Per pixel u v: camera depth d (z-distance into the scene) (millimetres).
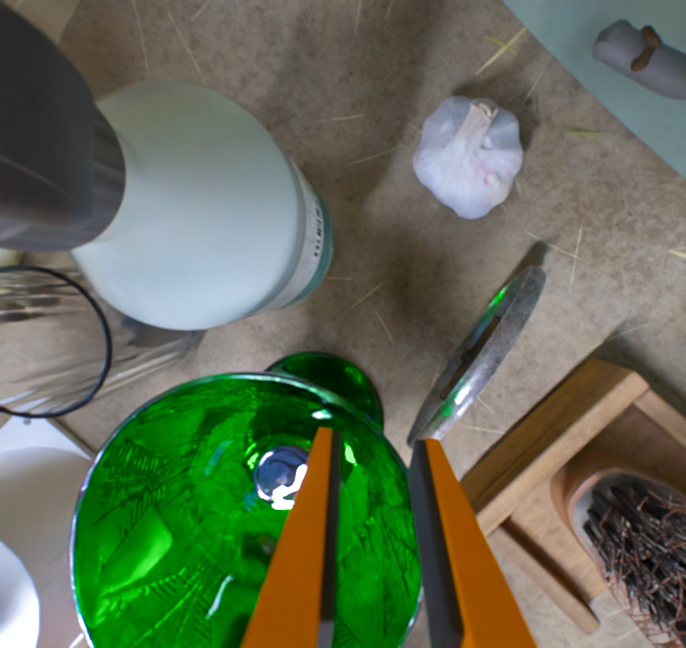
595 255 271
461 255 276
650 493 211
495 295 278
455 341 283
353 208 278
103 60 278
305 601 53
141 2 273
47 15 343
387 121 270
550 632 300
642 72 137
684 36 204
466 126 210
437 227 275
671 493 225
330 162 275
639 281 271
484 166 229
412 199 275
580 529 230
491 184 232
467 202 241
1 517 243
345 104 271
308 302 286
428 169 239
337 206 278
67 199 68
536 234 272
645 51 136
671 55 135
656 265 270
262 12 269
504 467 261
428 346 284
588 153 265
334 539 62
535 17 248
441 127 231
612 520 204
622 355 277
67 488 276
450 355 284
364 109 271
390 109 270
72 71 69
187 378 298
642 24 210
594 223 269
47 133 64
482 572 59
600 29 225
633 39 136
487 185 233
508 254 274
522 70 262
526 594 299
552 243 272
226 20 271
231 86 274
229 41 272
